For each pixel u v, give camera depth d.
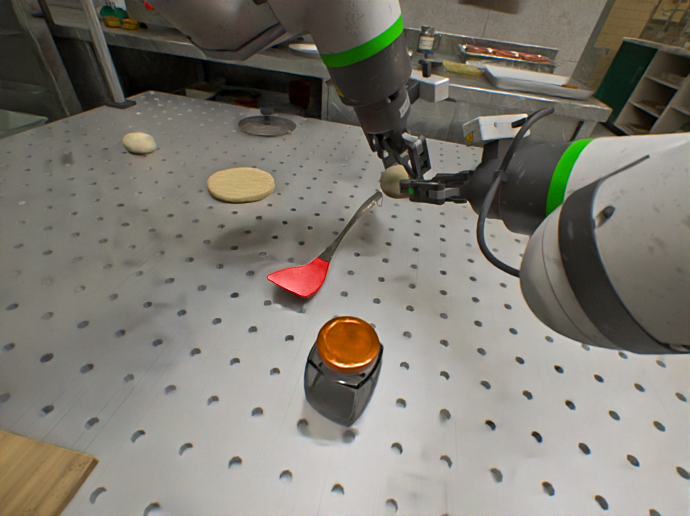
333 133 1.025
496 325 0.482
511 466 0.336
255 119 0.991
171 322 0.428
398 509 0.298
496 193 0.359
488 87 1.033
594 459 0.350
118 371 0.370
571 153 0.294
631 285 0.154
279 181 0.750
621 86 3.893
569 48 1.455
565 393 0.407
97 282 0.467
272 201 0.681
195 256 0.529
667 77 3.365
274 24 0.336
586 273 0.169
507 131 0.368
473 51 1.360
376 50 0.353
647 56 3.550
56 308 0.426
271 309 0.461
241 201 0.658
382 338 0.443
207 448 0.320
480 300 0.519
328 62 0.376
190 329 0.423
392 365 0.412
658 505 0.323
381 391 0.384
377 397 0.378
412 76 0.456
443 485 0.317
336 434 0.343
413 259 0.581
